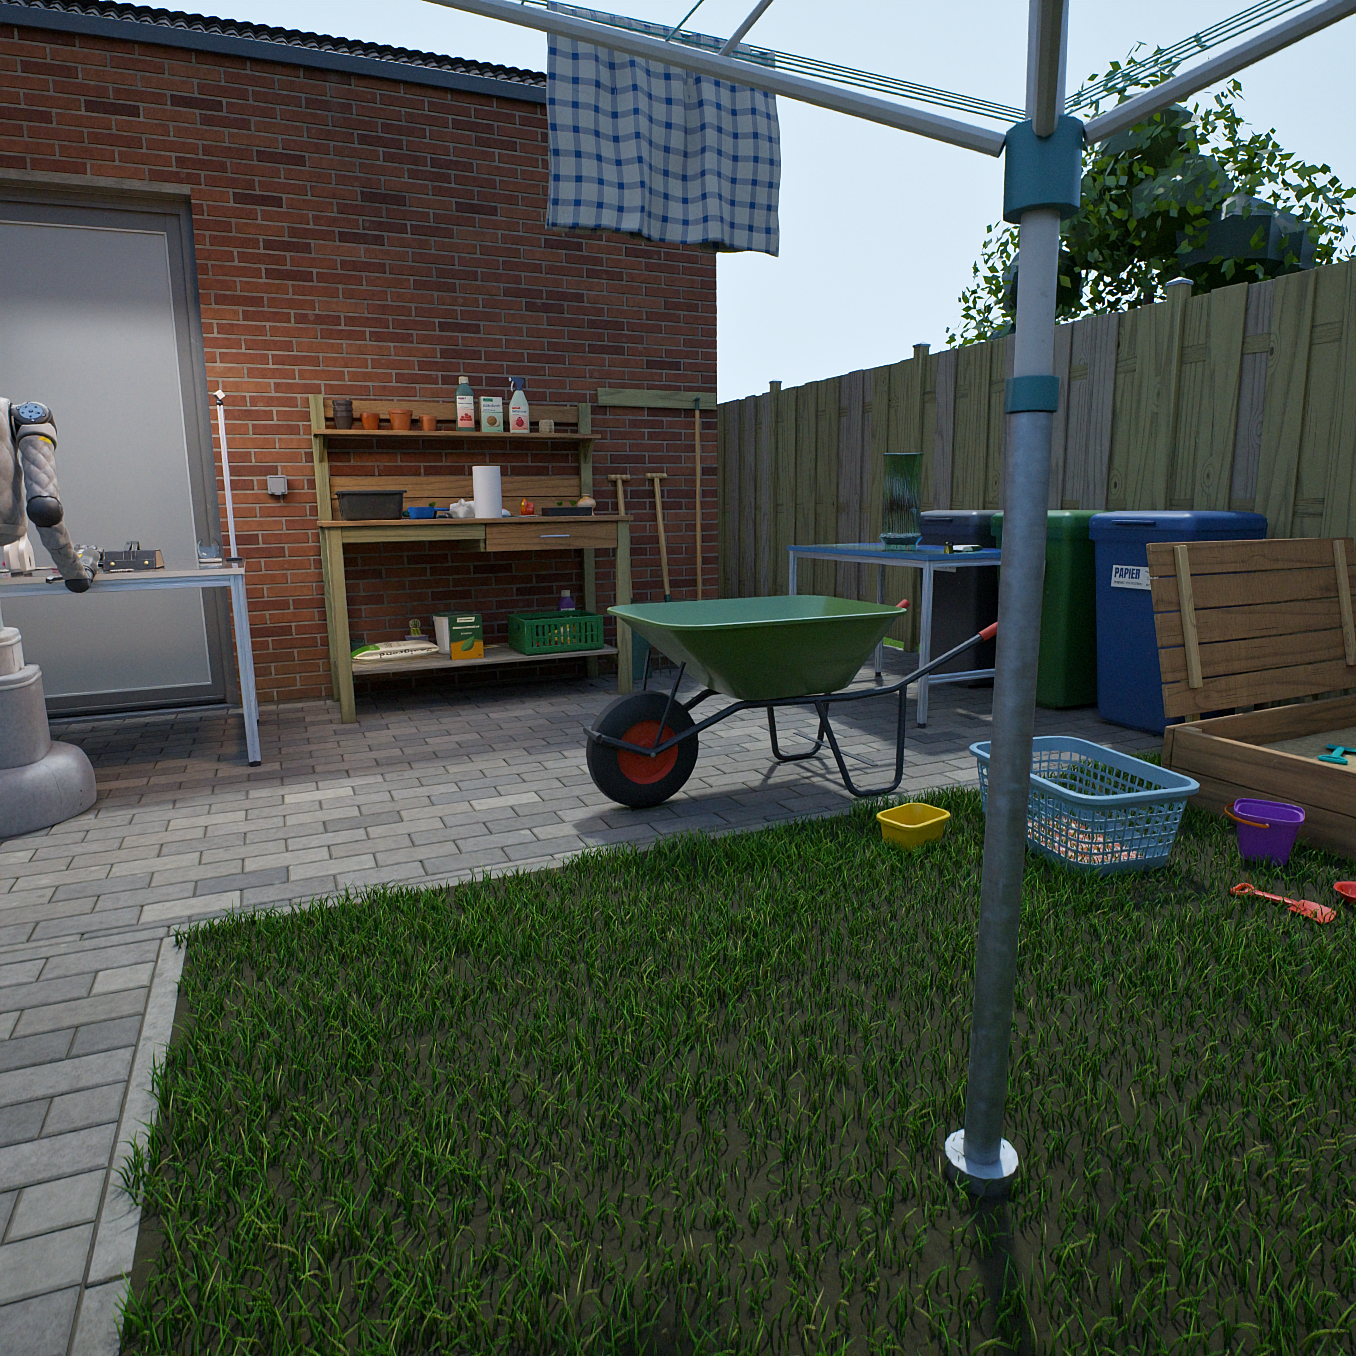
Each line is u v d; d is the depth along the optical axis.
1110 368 4.086
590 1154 1.270
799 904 2.018
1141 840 2.164
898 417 5.495
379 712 4.103
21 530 2.664
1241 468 3.588
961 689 4.449
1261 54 0.878
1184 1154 1.241
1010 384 1.014
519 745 3.500
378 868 2.307
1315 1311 0.982
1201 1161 1.224
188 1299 1.025
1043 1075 1.410
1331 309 3.211
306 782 3.053
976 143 0.985
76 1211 1.156
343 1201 1.154
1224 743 2.528
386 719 3.963
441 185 4.203
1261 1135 1.267
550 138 1.322
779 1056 1.436
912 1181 1.187
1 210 3.621
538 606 4.757
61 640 3.997
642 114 1.360
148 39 3.598
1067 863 2.200
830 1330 0.984
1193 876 2.149
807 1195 1.187
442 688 4.623
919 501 3.854
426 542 4.464
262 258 3.945
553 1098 1.360
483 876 2.222
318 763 3.279
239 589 3.122
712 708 4.101
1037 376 0.991
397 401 4.289
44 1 12.982
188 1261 1.080
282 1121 1.341
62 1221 1.138
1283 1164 1.213
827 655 2.679
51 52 3.493
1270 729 2.890
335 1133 1.267
